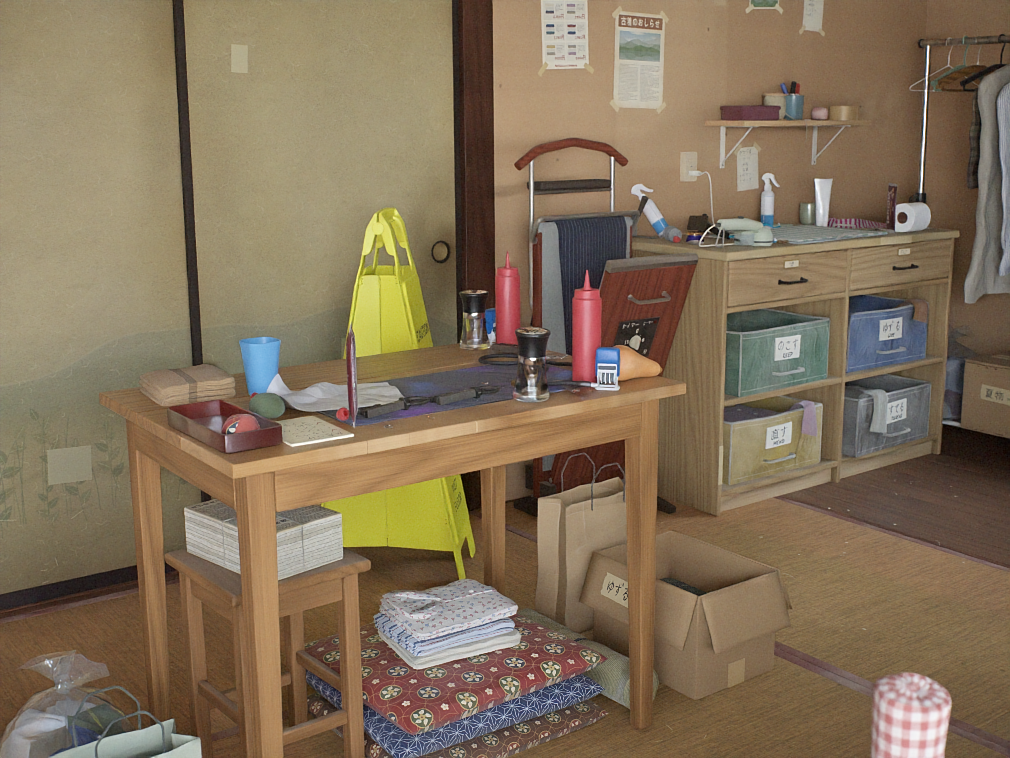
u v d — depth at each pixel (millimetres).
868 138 4614
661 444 3837
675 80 3984
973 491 3893
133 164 3023
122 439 3122
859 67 4518
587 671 2538
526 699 2308
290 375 2350
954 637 2803
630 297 3387
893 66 4635
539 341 2087
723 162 4164
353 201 3368
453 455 2014
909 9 4639
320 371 2385
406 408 2046
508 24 3562
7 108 2824
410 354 2549
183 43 3011
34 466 2998
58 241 2945
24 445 2975
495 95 3576
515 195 3677
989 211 4138
